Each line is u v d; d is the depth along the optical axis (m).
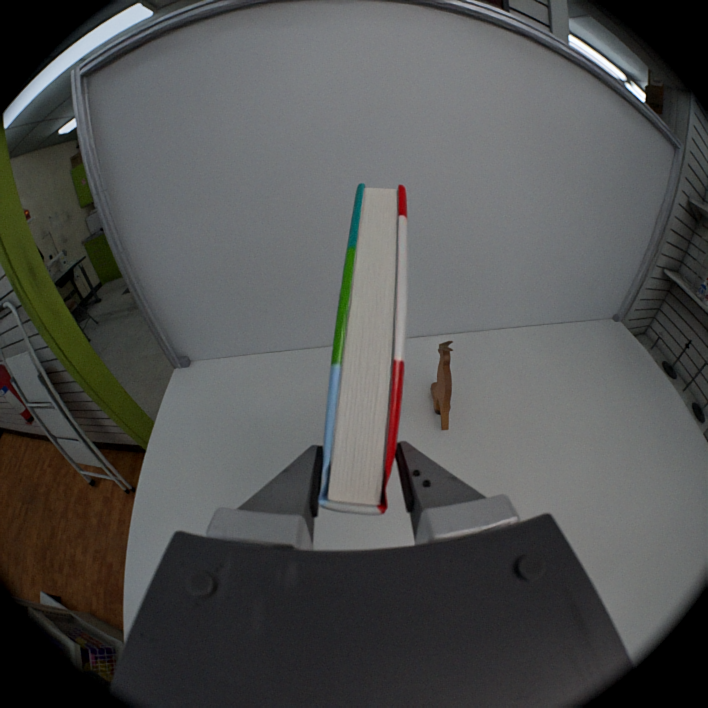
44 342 0.610
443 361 0.557
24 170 0.996
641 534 0.277
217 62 0.253
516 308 0.775
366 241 0.120
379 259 0.117
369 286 0.112
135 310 2.472
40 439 1.142
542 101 0.331
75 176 2.000
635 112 0.259
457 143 0.430
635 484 0.375
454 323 0.789
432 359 0.739
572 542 0.336
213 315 0.659
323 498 0.086
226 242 0.530
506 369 0.699
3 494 0.631
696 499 0.243
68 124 1.117
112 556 0.747
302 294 0.658
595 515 0.361
